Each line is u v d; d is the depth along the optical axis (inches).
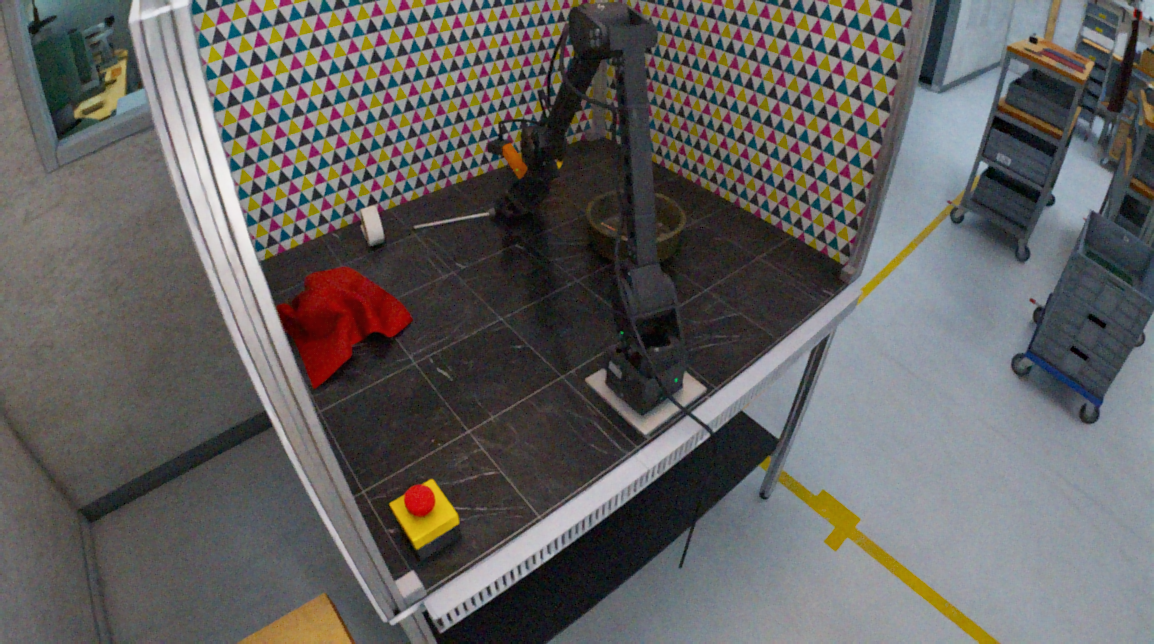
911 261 107.05
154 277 54.68
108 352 53.86
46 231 43.64
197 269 58.04
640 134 30.41
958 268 105.62
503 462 33.00
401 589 25.68
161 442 63.37
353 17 43.65
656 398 35.45
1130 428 70.42
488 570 27.89
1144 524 56.18
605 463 33.00
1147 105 80.05
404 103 50.91
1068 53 104.41
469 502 30.86
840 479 68.84
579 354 39.93
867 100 40.64
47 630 35.33
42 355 47.78
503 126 59.53
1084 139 181.25
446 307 43.71
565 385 37.71
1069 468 66.37
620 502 32.68
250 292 14.06
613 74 62.72
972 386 80.39
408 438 34.16
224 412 68.48
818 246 50.04
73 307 48.86
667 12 52.98
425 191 57.23
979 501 64.32
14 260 41.89
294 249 50.00
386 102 49.67
